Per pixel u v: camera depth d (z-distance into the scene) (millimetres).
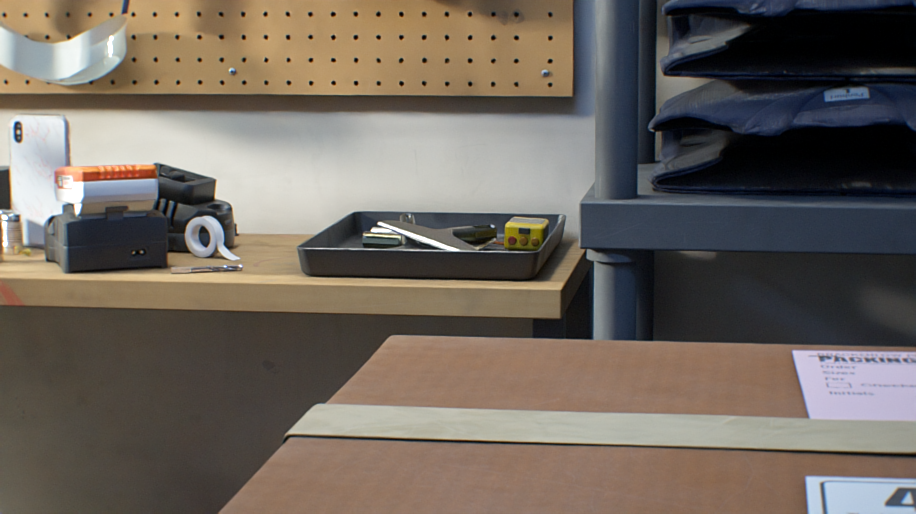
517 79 2266
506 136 2302
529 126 2297
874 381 806
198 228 2177
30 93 2373
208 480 2411
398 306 1988
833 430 723
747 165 2151
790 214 1869
